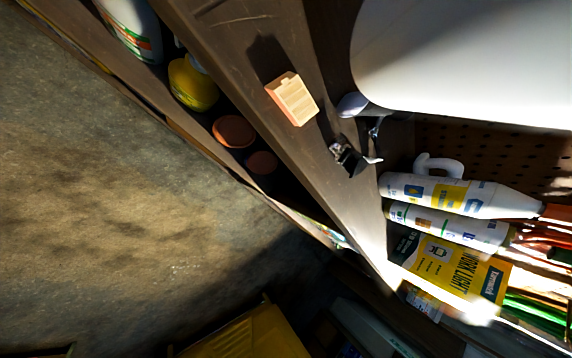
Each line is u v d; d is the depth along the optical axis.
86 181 0.629
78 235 0.657
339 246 0.976
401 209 0.274
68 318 0.711
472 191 0.170
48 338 0.690
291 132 0.124
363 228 0.272
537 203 0.150
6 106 0.488
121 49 0.297
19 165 0.530
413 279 0.482
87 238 0.676
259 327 1.121
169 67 0.258
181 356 0.966
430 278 0.372
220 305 1.217
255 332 1.089
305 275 1.861
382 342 2.065
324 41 0.119
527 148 0.220
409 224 0.282
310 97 0.118
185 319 1.068
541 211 0.149
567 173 0.217
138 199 0.742
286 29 0.100
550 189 0.244
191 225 0.920
